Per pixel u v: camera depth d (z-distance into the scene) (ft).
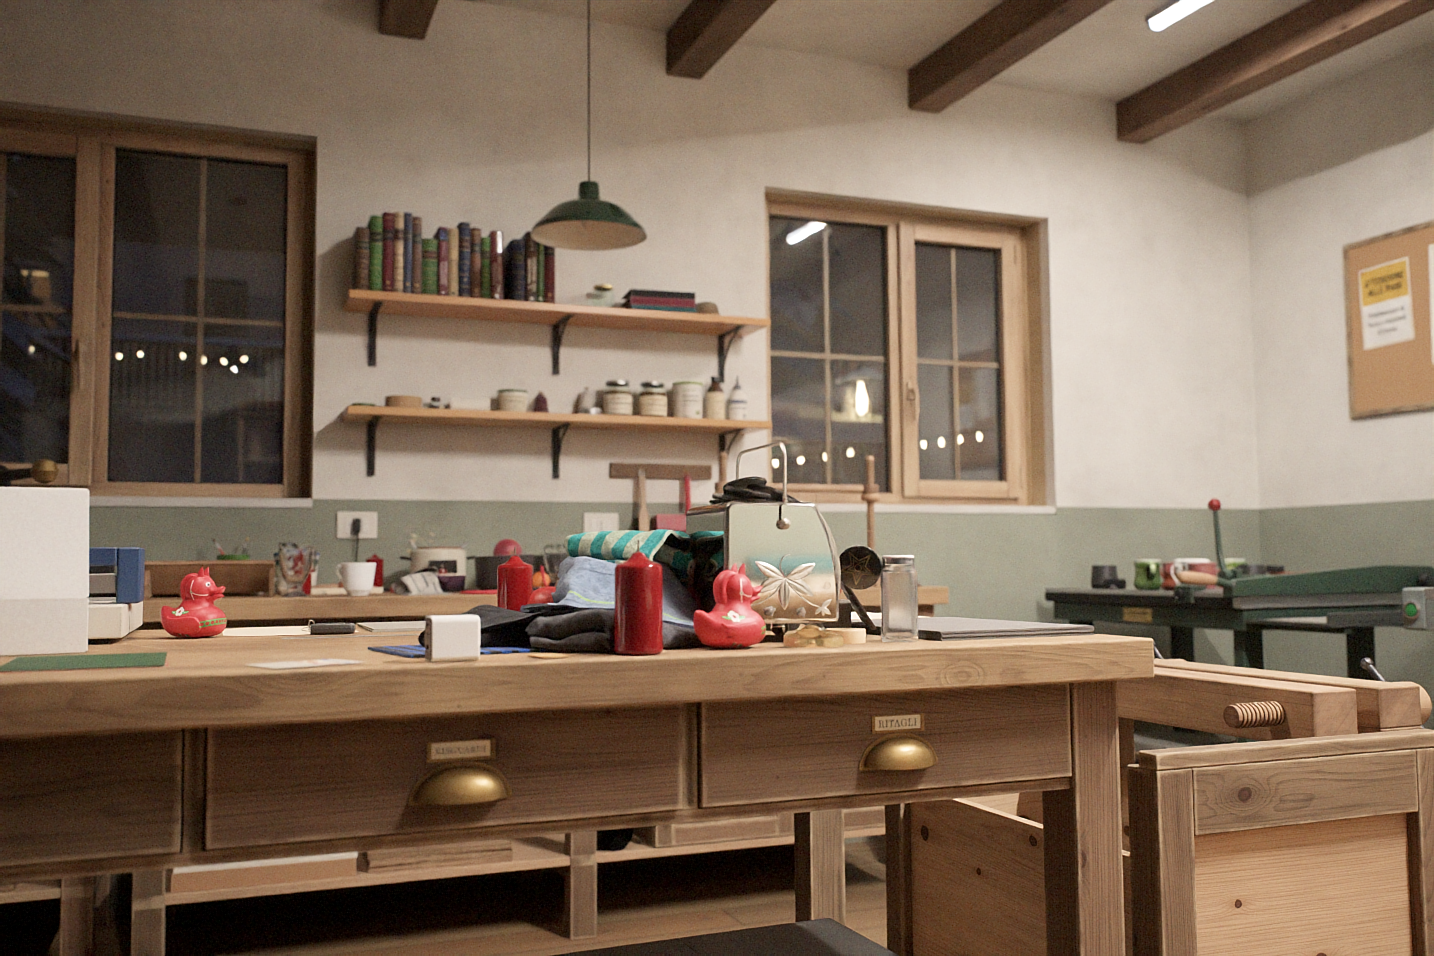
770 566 4.941
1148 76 15.391
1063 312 15.740
